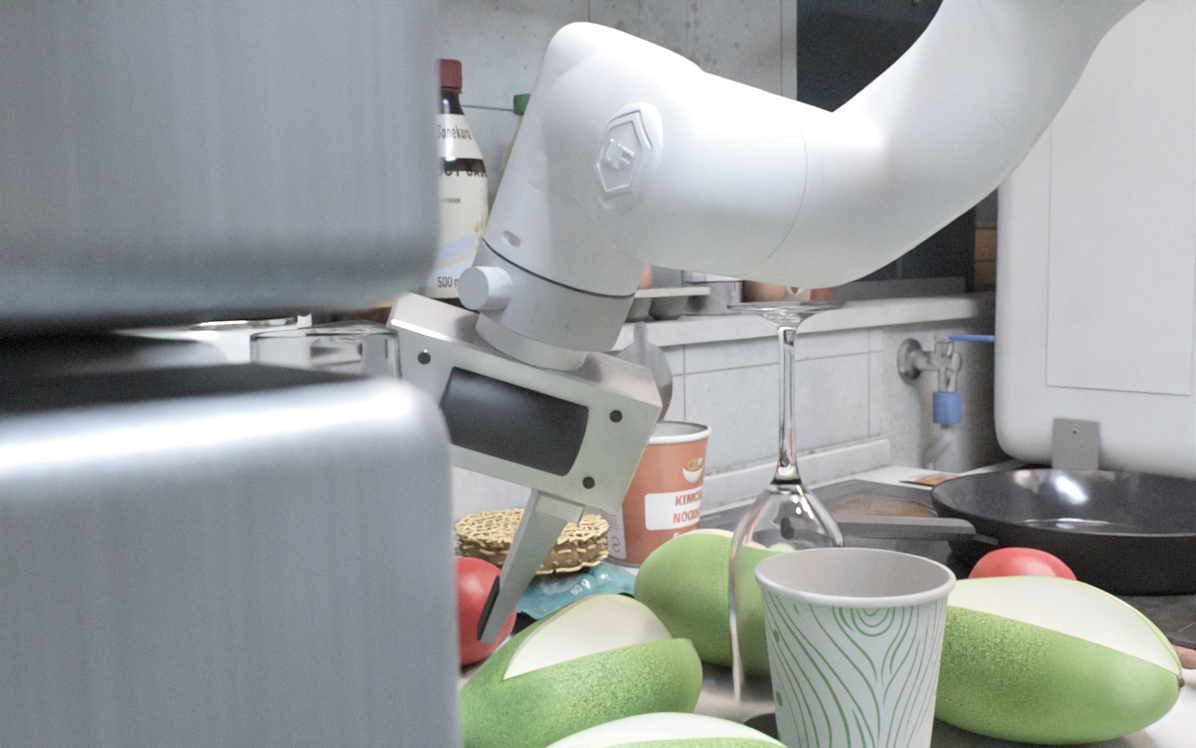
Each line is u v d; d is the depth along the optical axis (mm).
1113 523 972
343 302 139
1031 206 1280
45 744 114
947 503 946
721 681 659
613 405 542
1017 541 807
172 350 187
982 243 1862
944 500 942
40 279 112
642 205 419
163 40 117
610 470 555
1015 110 420
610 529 910
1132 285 1207
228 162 122
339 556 135
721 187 412
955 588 589
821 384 1238
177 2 118
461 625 666
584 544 788
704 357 1109
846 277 490
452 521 149
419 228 140
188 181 120
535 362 527
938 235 1609
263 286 129
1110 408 1236
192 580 123
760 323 1153
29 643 112
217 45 121
